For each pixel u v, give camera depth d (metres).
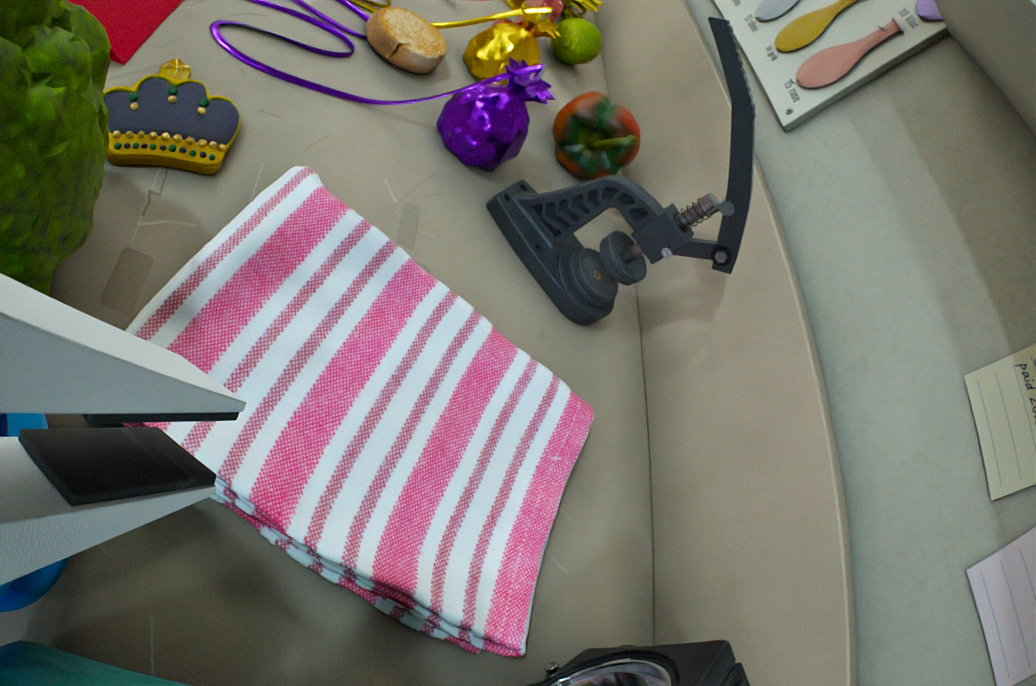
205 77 0.276
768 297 0.363
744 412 0.351
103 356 0.052
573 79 0.577
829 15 0.379
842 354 0.323
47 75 0.108
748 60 0.472
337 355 0.263
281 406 0.236
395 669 0.232
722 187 0.429
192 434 0.195
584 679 0.244
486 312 0.354
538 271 0.391
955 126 0.276
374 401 0.267
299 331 0.253
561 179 0.471
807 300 0.358
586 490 0.353
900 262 0.301
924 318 0.278
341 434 0.250
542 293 0.396
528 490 0.303
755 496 0.323
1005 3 0.145
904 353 0.285
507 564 0.270
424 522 0.260
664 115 0.522
